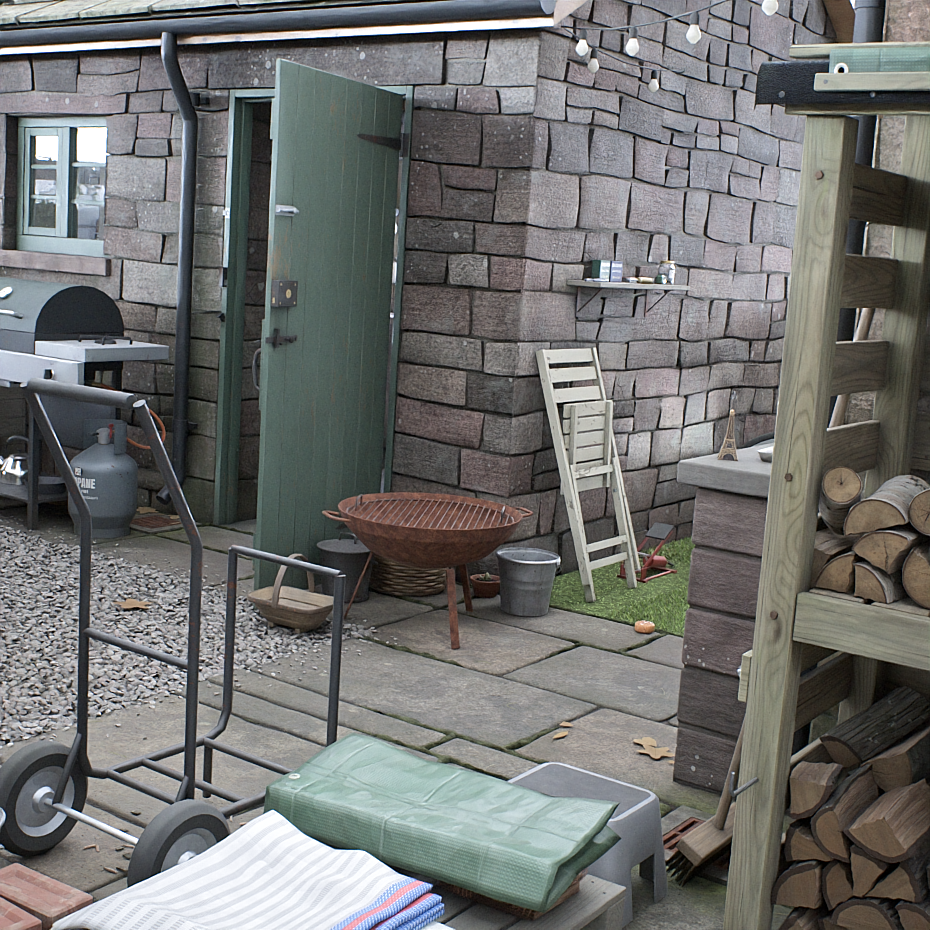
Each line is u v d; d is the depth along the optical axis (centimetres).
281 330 486.3
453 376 552.7
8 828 284.6
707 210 648.9
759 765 246.5
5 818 283.6
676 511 668.1
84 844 301.3
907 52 211.4
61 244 700.7
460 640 478.9
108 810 322.4
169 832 260.3
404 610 513.1
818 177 229.5
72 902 248.2
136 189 652.6
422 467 566.2
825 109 225.7
